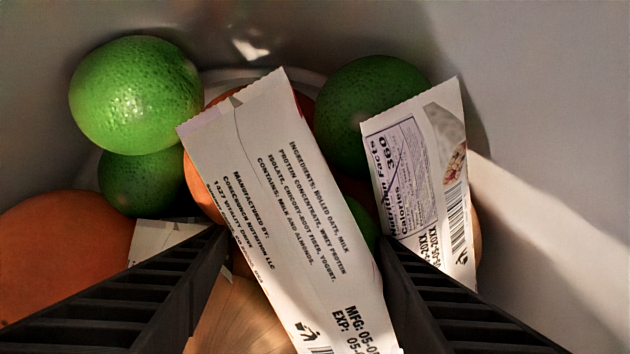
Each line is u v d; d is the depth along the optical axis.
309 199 0.124
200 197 0.199
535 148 0.140
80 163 0.269
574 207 0.134
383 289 0.130
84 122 0.181
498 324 0.090
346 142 0.157
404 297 0.104
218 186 0.134
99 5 0.169
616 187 0.112
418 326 0.095
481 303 0.101
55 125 0.228
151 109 0.175
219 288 0.151
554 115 0.120
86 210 0.207
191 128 0.137
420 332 0.093
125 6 0.175
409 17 0.142
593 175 0.118
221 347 0.132
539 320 0.172
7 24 0.157
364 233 0.155
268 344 0.140
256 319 0.144
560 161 0.130
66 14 0.167
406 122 0.140
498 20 0.111
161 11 0.185
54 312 0.084
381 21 0.156
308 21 0.187
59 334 0.079
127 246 0.213
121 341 0.080
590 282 0.137
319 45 0.213
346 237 0.126
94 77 0.173
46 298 0.184
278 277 0.136
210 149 0.132
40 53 0.181
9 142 0.208
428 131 0.142
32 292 0.182
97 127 0.179
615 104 0.097
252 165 0.126
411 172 0.142
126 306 0.087
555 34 0.099
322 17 0.178
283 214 0.128
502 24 0.111
